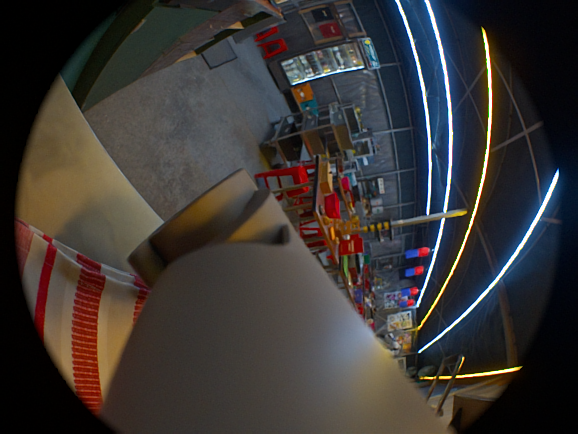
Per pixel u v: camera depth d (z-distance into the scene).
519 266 1.127
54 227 0.082
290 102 4.068
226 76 1.902
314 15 2.447
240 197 0.080
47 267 0.066
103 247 0.128
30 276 0.051
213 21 0.619
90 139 0.114
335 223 1.821
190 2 0.316
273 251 0.051
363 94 3.769
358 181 5.412
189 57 1.209
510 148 1.120
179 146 1.284
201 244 0.066
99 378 0.076
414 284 7.520
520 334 0.825
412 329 6.354
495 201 1.602
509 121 1.005
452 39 1.209
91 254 0.115
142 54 0.505
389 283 8.210
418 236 6.803
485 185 1.811
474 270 2.265
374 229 2.786
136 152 0.943
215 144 1.674
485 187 1.821
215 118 1.696
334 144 4.838
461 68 1.444
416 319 6.619
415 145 4.375
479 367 1.725
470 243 2.605
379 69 3.213
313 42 3.029
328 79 3.643
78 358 0.067
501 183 1.438
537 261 0.817
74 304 0.082
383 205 6.007
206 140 1.566
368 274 4.308
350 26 2.608
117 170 0.148
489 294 1.821
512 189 1.176
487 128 1.424
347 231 1.807
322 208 1.421
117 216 0.146
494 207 1.626
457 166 2.538
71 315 0.077
